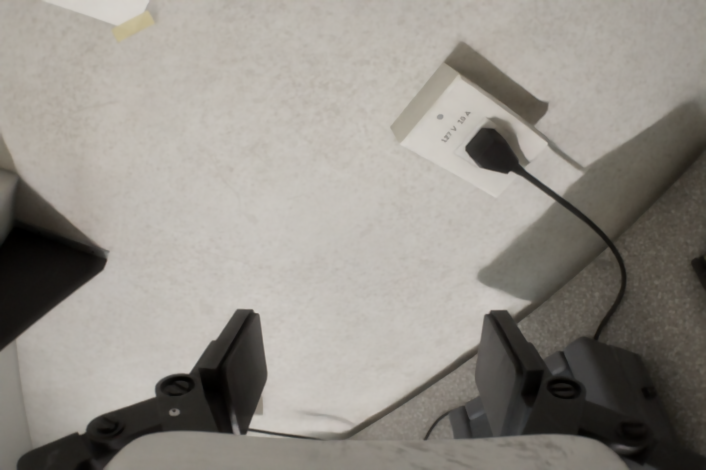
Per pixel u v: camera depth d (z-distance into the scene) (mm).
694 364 351
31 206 373
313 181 410
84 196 378
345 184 417
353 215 446
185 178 385
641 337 424
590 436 81
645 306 434
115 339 546
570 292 543
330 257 485
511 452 64
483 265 530
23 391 641
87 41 273
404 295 550
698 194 407
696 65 343
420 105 342
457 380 663
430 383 746
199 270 472
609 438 77
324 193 421
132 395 667
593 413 87
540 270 556
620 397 302
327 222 448
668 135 413
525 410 94
